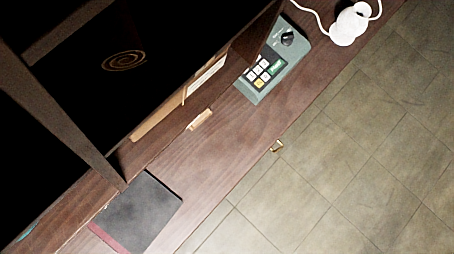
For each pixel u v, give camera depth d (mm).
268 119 1018
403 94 2122
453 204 1993
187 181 947
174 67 401
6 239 338
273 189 1886
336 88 2076
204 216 931
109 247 885
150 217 897
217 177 959
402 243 1903
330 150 1979
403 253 1890
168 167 950
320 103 2041
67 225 551
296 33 1026
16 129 364
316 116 2020
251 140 996
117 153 587
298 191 1900
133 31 369
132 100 386
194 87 593
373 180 1968
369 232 1895
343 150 1988
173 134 606
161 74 398
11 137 361
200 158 966
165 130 606
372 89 2104
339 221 1889
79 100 379
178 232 913
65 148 365
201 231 1789
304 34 1100
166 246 902
